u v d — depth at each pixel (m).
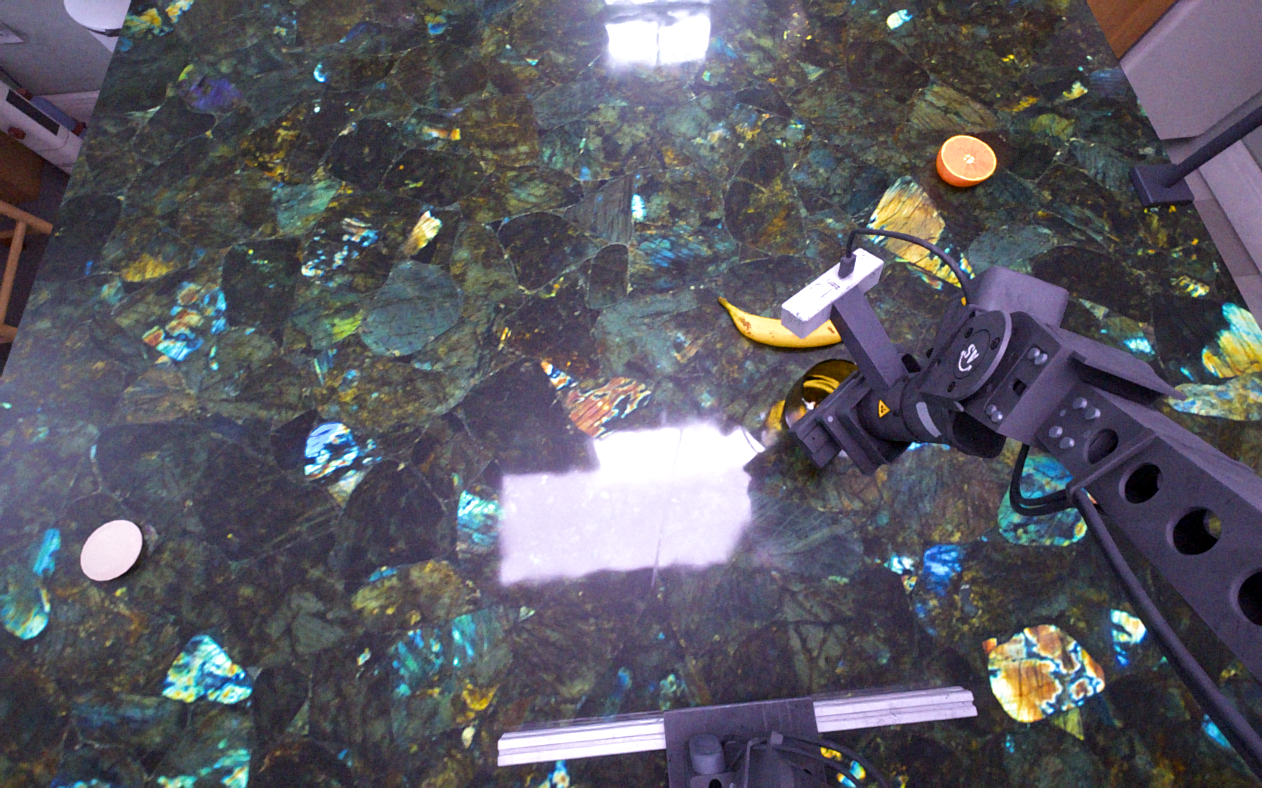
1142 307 0.609
